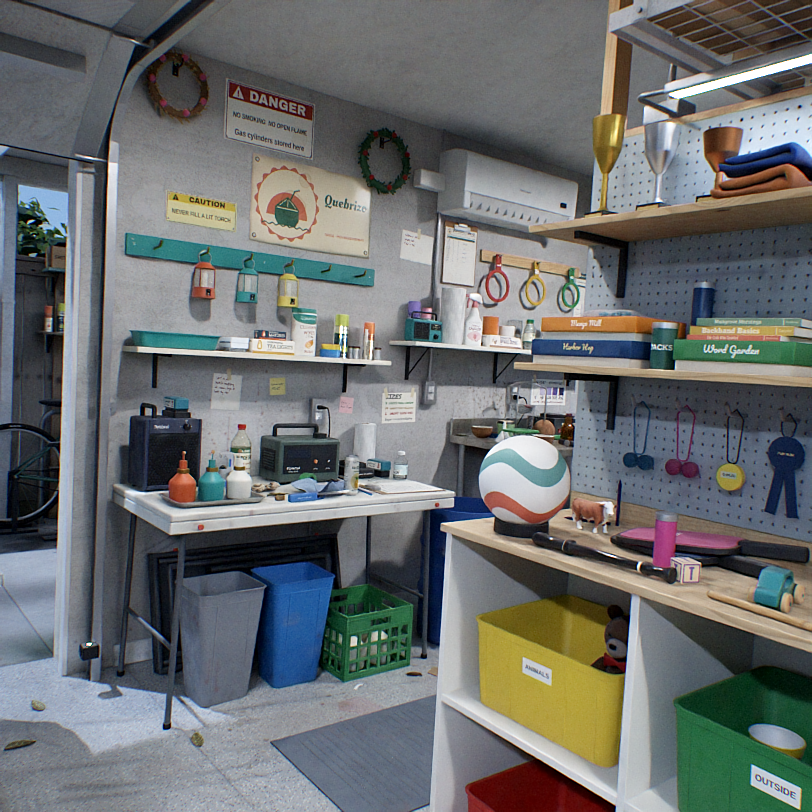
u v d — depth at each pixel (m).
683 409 1.746
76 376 2.839
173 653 2.532
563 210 4.105
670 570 1.376
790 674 1.548
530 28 2.613
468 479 4.124
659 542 1.468
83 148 2.706
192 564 3.078
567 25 2.574
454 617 1.818
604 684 1.494
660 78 2.987
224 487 2.932
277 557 3.351
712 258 1.758
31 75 2.411
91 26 2.334
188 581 2.827
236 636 2.739
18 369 5.253
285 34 2.780
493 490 1.669
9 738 2.432
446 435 3.998
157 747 2.426
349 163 3.489
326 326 3.487
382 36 2.747
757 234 1.675
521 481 1.635
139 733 2.506
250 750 2.439
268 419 3.345
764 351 1.437
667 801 1.413
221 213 3.128
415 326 3.611
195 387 3.125
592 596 2.005
